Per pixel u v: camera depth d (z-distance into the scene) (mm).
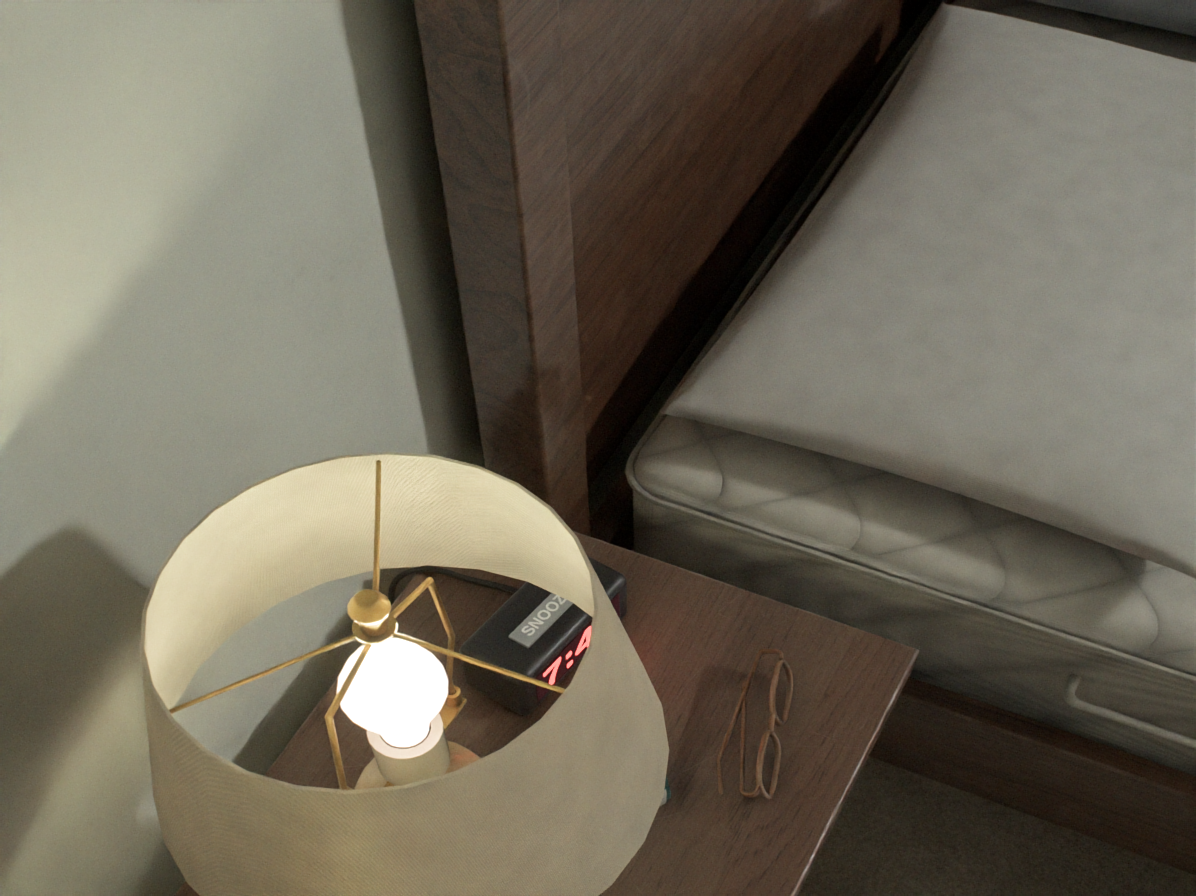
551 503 1456
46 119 813
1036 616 1443
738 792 1240
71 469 950
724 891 1192
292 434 1175
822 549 1501
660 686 1299
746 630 1329
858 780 1885
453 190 1151
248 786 800
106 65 837
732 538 1551
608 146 1291
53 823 1093
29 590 961
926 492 1497
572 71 1172
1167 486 1375
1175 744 1503
